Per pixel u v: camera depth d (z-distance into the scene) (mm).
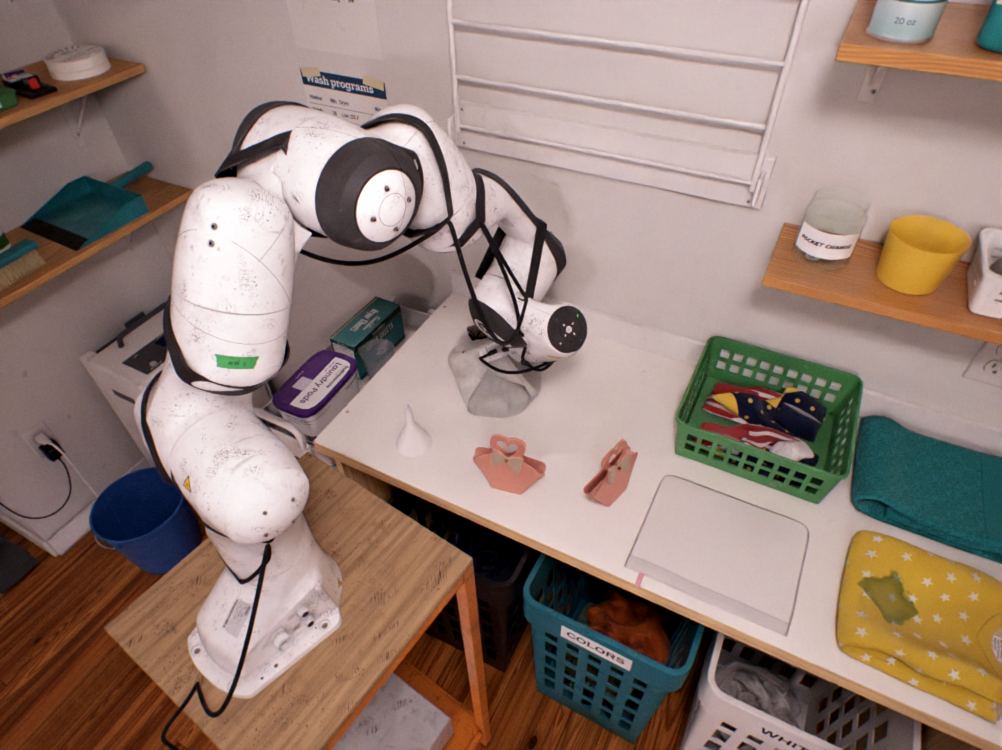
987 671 806
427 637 1806
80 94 1402
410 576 942
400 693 1462
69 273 1776
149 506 2041
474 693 1337
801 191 985
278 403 1263
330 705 815
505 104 1131
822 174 954
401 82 1205
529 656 1760
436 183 669
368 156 542
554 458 1129
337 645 870
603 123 1067
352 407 1233
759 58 865
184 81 1489
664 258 1178
